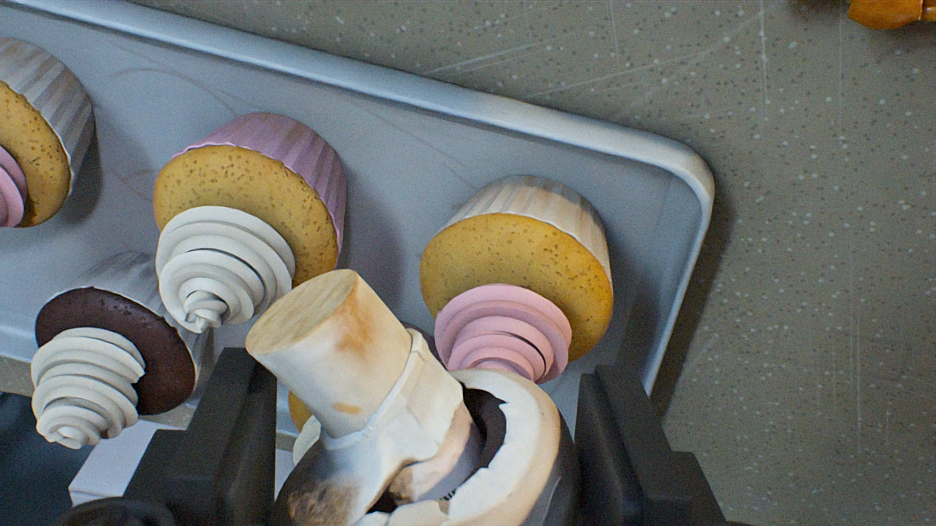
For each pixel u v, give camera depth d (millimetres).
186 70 408
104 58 414
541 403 156
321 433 156
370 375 146
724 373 440
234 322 389
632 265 412
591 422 152
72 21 408
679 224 396
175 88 415
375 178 417
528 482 143
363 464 148
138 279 456
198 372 468
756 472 471
